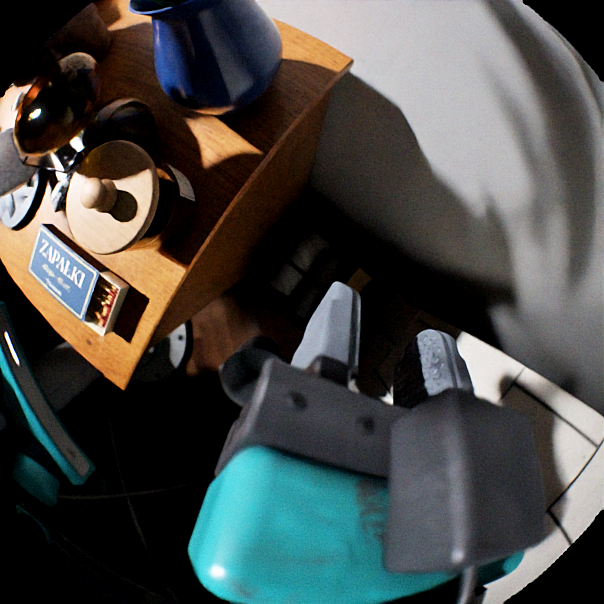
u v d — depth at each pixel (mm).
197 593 1380
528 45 94
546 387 350
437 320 775
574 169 164
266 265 1176
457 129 257
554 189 211
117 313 259
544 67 101
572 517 148
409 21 154
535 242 322
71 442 468
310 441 53
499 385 450
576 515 143
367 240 1174
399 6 141
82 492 724
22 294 1134
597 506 108
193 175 244
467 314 1126
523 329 684
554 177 197
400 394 124
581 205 189
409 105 276
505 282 529
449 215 472
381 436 60
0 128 192
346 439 56
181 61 132
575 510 154
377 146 427
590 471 179
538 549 157
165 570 1448
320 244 1012
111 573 451
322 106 332
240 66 150
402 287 1218
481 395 476
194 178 244
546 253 318
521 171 234
